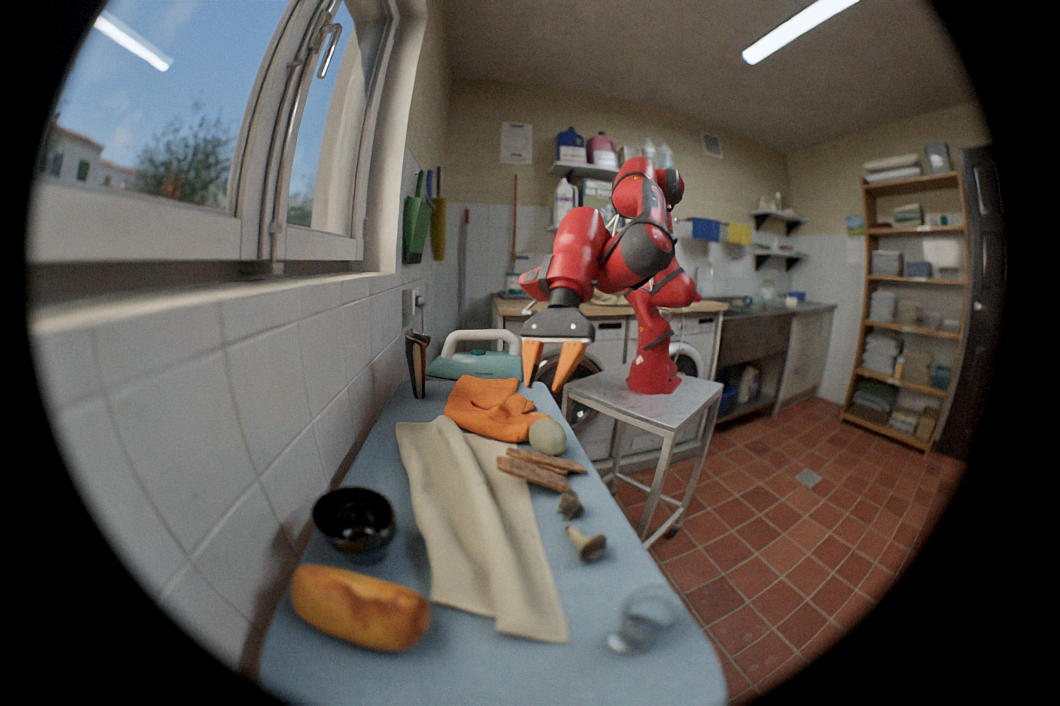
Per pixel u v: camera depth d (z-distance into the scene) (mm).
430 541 221
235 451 173
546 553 235
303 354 348
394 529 208
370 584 130
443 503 310
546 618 140
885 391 913
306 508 265
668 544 849
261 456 212
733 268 2218
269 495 201
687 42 1250
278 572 145
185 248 200
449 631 123
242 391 209
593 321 1431
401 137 868
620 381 1005
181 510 71
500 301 1526
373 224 865
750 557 600
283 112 349
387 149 863
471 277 1947
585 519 288
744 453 1391
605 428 1462
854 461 796
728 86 1561
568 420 986
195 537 68
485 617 145
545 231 2001
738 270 2227
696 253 2162
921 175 630
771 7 731
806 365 1733
